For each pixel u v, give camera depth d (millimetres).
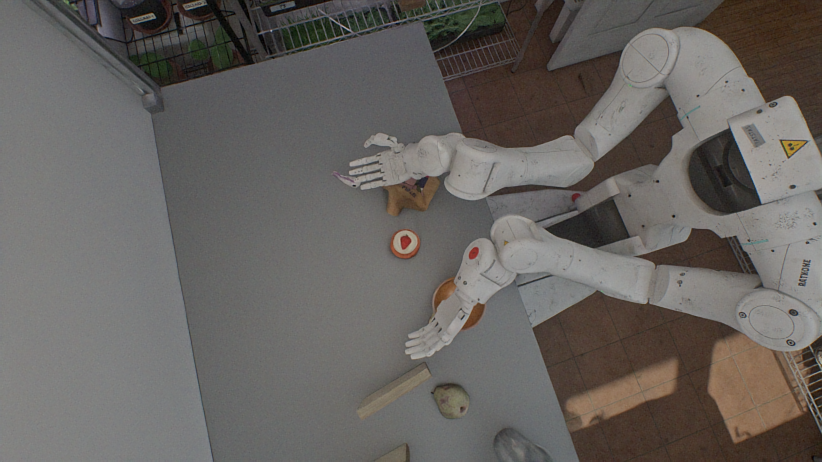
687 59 543
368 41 1035
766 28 2040
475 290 697
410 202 905
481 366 863
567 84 1934
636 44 596
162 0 1298
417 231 926
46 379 501
